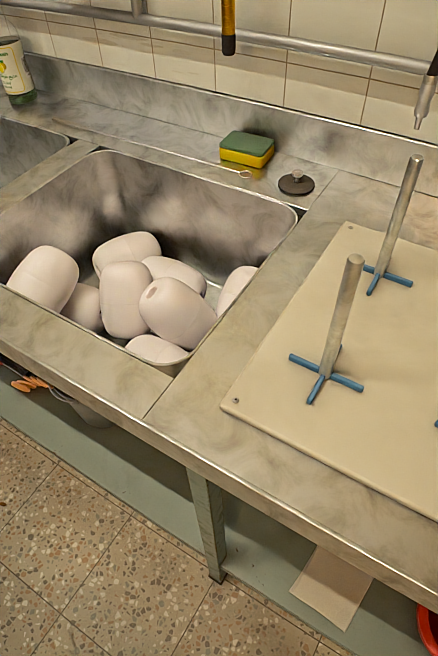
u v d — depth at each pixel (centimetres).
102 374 56.4
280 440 49.6
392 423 49.4
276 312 62.1
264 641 108.9
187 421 51.8
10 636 110.9
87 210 97.6
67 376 56.1
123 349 58.9
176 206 93.3
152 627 111.6
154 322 78.1
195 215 92.0
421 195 78.8
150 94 96.5
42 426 127.4
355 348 56.2
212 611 113.6
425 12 61.3
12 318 63.1
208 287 102.2
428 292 62.0
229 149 86.0
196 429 51.1
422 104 62.3
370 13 65.0
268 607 113.7
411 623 93.7
